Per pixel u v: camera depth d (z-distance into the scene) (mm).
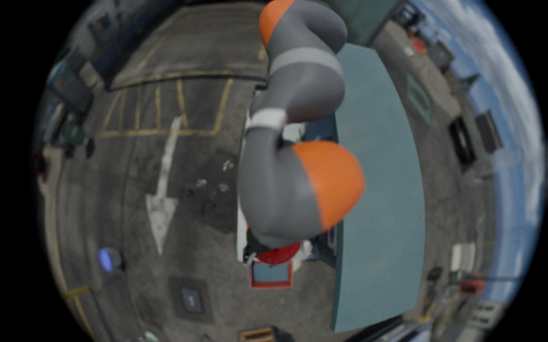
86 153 1149
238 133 1948
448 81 8038
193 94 1929
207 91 1993
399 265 263
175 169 1638
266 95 198
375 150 334
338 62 204
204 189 1679
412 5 6170
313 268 1736
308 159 174
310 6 202
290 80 180
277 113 164
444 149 3468
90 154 1189
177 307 1160
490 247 3648
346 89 381
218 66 2153
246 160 167
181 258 1395
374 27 1549
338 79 195
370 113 362
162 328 933
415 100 3569
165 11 2293
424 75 5071
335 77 190
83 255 711
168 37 2113
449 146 3721
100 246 966
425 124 3354
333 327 232
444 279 2291
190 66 2036
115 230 1160
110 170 1317
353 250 278
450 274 2335
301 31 190
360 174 182
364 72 407
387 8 1127
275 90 185
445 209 2777
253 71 2274
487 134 3151
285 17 194
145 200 1430
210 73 2086
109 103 1461
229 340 1176
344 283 259
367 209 300
